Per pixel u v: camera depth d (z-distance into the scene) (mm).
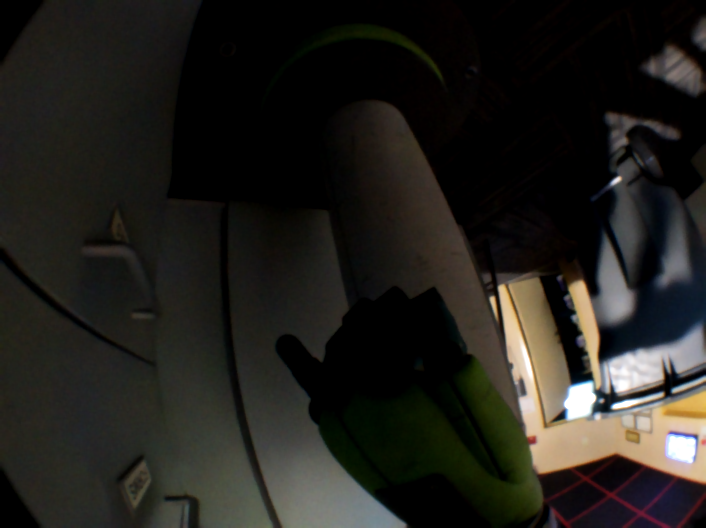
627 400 613
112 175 116
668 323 503
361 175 276
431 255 234
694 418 574
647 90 380
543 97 491
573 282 2616
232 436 351
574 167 841
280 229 577
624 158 702
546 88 460
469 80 399
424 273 227
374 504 395
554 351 3112
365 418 78
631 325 668
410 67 281
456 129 527
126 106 105
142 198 211
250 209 552
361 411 79
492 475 63
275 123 320
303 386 127
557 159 773
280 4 213
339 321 562
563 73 407
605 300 798
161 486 128
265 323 468
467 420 68
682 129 524
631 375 629
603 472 1500
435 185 289
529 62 389
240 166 480
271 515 303
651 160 512
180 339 376
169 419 300
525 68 407
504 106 522
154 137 209
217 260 480
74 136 53
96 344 95
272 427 384
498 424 67
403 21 275
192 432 314
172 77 197
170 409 310
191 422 322
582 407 3673
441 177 774
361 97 317
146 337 236
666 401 395
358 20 265
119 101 91
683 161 660
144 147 180
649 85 355
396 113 332
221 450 327
